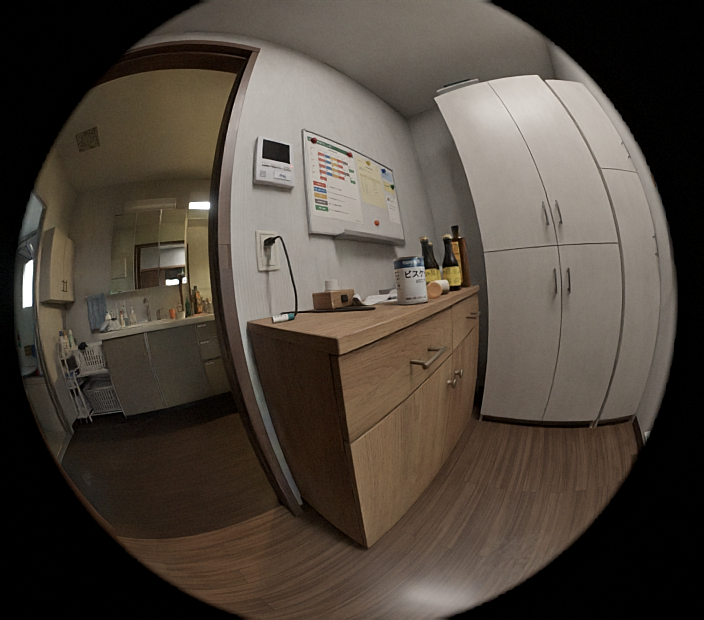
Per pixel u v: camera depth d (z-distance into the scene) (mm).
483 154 718
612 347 335
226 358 491
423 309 403
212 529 324
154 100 450
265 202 559
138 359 1022
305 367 320
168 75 319
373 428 306
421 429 437
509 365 796
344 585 166
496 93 497
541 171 523
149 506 260
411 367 387
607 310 372
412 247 1158
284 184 576
